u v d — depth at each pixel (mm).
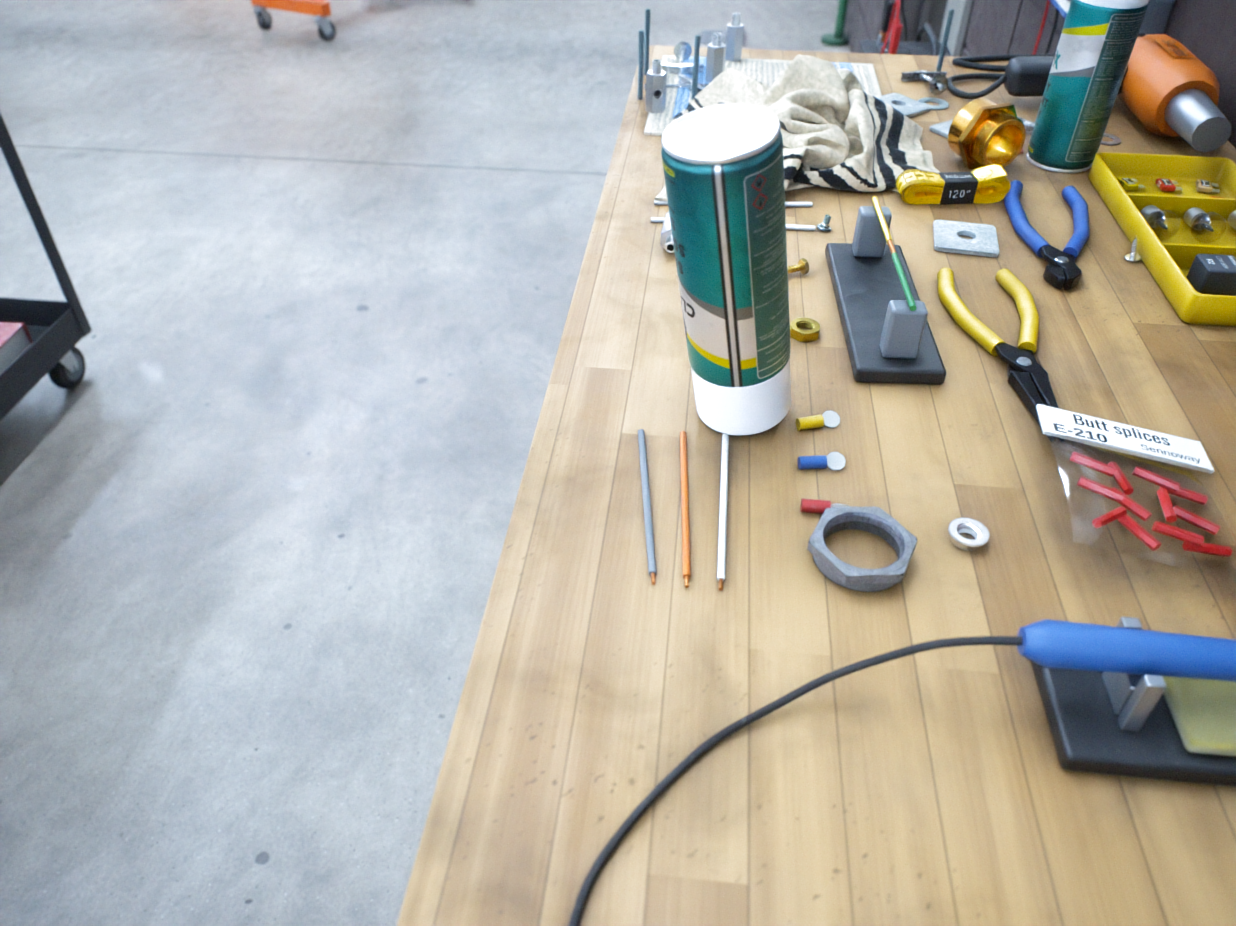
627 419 599
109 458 1951
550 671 450
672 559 506
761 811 395
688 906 365
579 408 608
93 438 2001
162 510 1832
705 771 409
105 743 1438
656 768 410
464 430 2026
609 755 415
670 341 668
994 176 826
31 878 1279
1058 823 392
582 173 3043
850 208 831
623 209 828
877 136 897
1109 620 475
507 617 475
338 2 4551
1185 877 374
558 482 553
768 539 518
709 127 495
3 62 3860
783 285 521
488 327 2339
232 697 1503
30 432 2016
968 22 2091
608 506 537
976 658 456
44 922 1234
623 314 695
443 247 2656
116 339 2292
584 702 436
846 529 523
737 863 378
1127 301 712
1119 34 808
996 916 362
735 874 375
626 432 589
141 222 2768
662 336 673
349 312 2390
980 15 2003
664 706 435
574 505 538
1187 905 366
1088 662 401
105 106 3485
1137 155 863
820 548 493
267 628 1610
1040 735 424
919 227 804
